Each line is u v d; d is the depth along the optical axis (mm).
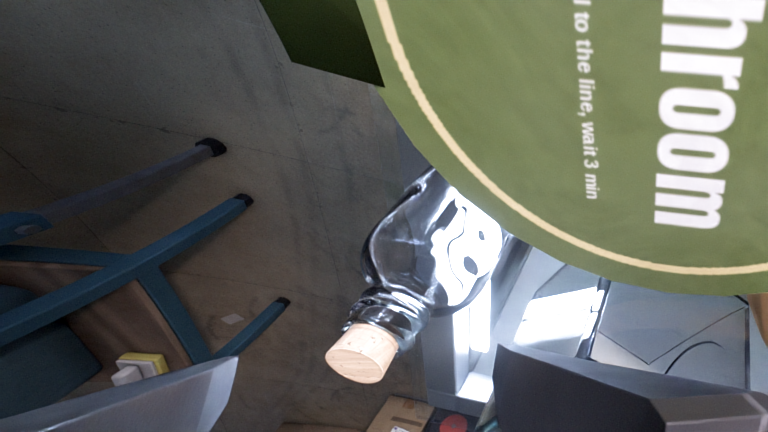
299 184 1532
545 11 72
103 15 1298
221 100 1390
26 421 84
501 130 85
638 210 90
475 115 84
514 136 85
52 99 1462
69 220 1729
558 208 93
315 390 2237
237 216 1650
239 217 1652
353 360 142
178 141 1495
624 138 82
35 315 1279
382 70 82
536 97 80
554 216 94
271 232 1676
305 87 1325
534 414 113
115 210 1688
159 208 1666
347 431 2387
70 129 1514
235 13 1236
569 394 100
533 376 115
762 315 240
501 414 129
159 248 1414
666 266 98
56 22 1329
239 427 2473
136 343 1548
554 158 87
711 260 95
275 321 1969
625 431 84
